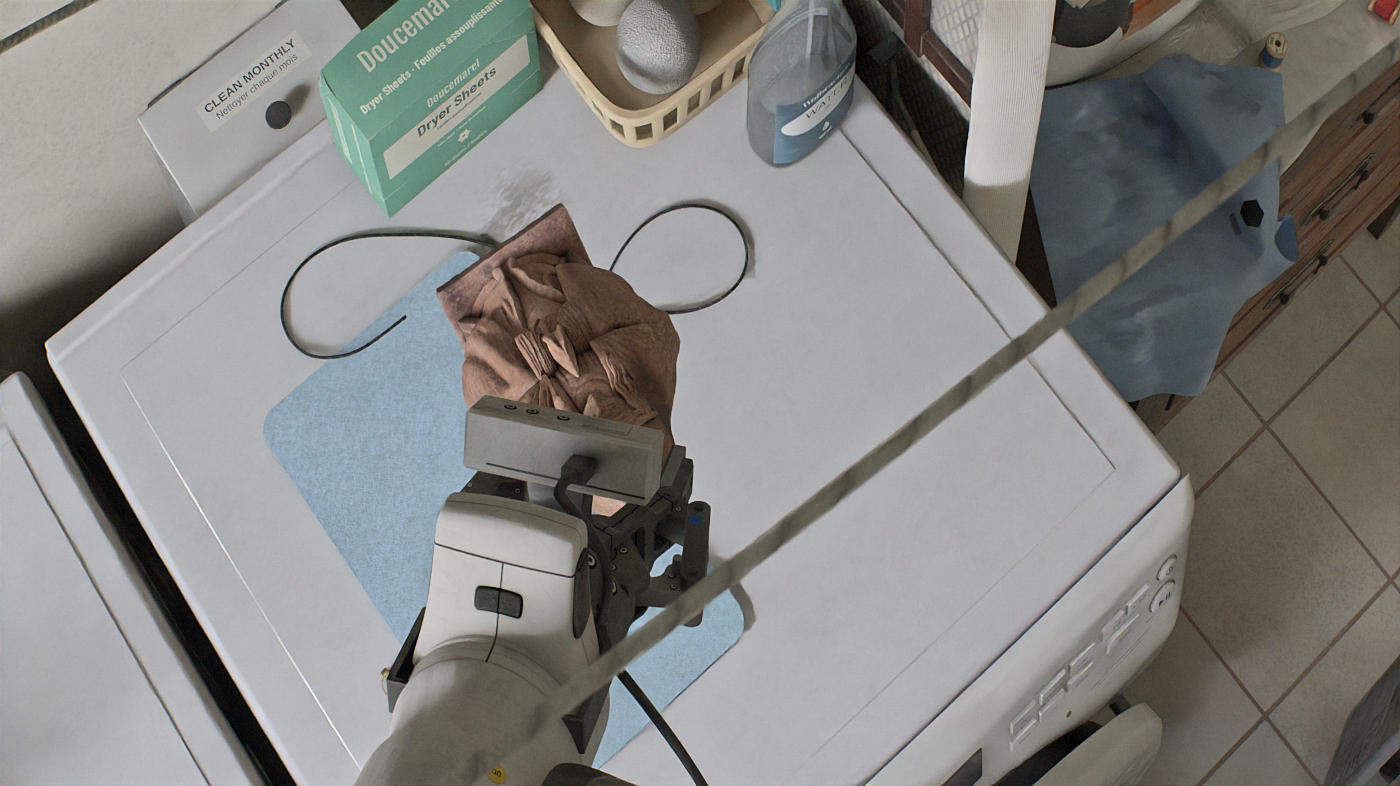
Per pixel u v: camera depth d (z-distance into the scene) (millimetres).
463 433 1530
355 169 1606
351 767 1436
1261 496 2547
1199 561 2515
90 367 1558
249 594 1486
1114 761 1600
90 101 1613
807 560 1494
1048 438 1530
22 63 1521
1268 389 2604
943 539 1499
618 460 875
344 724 1447
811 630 1473
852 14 1751
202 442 1532
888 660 1464
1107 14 1836
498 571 814
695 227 1600
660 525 974
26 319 1747
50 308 1763
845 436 1531
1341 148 2087
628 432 884
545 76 1655
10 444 1526
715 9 1675
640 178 1617
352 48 1537
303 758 1438
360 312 1574
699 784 876
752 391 1546
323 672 1462
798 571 1491
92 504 1509
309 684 1459
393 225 1603
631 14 1593
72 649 1462
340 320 1571
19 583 1482
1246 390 2604
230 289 1582
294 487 1518
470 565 817
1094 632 1501
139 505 1514
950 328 1565
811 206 1607
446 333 1562
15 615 1472
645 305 1119
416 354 1555
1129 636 1571
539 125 1637
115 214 1742
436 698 799
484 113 1604
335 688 1458
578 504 889
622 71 1613
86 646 1463
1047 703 1519
